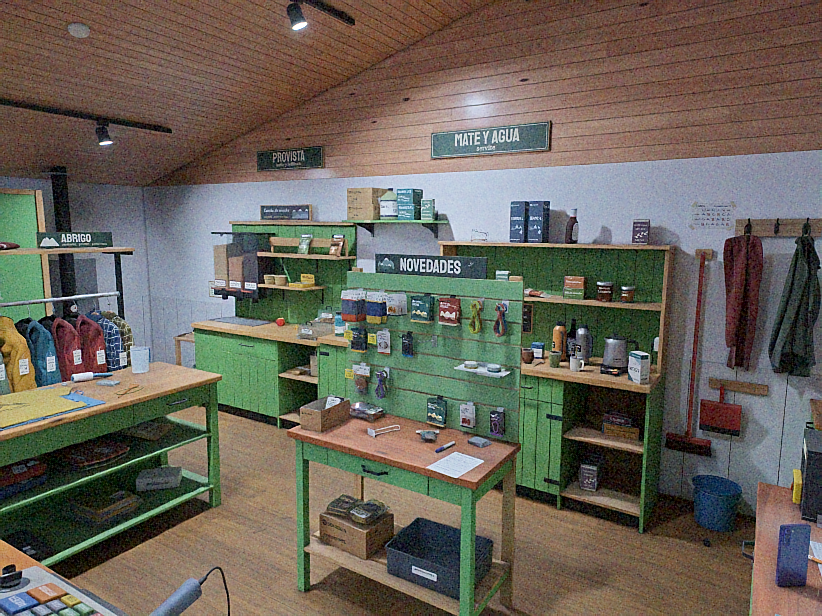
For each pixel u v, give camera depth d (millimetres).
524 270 4118
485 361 2586
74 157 5249
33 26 3261
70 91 4050
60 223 5448
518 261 4135
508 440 2570
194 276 6195
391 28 4102
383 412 2942
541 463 3619
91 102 4269
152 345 6763
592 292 3873
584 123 3791
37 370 3389
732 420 3476
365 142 4767
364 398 3001
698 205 3487
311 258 4861
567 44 3795
